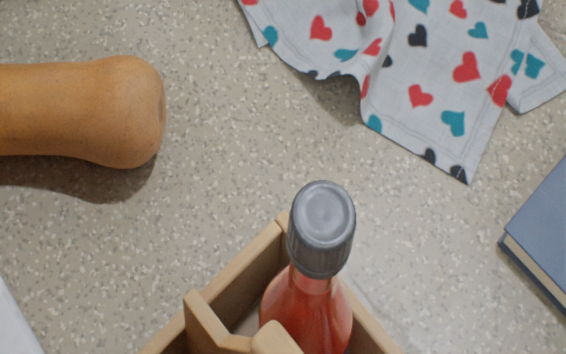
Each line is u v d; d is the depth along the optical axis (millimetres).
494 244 559
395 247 555
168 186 566
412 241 557
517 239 541
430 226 562
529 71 611
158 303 534
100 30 612
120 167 546
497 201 571
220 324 430
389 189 571
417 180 575
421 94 599
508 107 600
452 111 595
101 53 604
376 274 547
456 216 566
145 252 547
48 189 562
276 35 611
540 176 580
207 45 610
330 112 593
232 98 594
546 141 591
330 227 349
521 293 546
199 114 588
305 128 587
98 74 532
